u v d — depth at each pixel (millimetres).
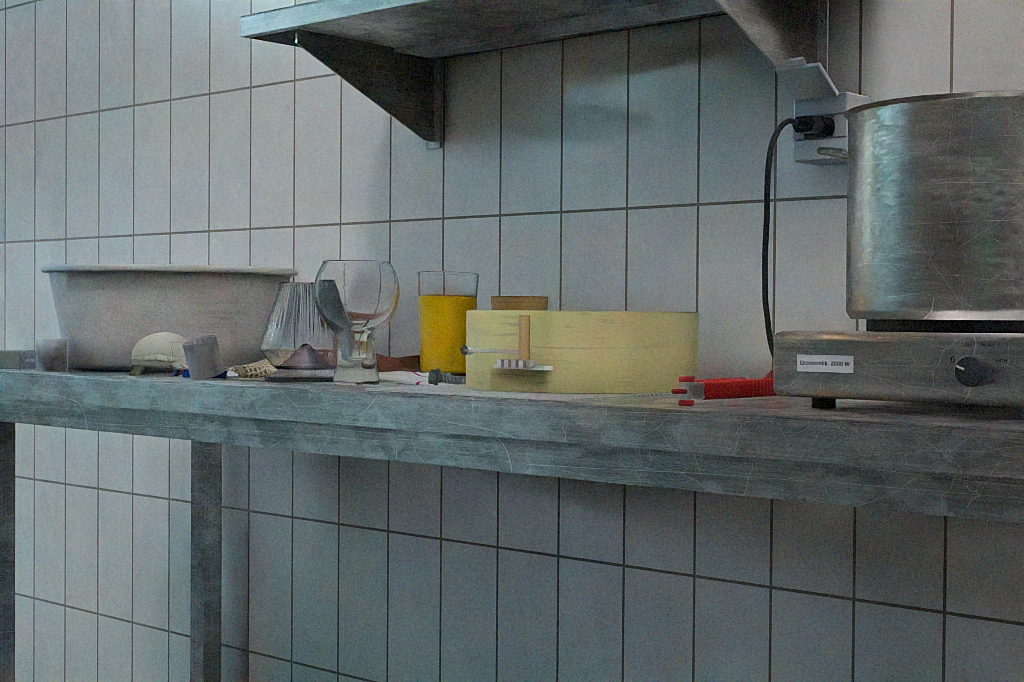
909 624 1807
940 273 1362
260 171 2631
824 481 1351
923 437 1248
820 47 1878
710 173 1995
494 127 2256
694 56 2011
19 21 3167
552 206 2181
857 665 1855
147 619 2871
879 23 1828
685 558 2027
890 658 1825
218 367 1996
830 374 1402
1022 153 1338
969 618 1756
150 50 2849
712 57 1991
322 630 2530
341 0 2021
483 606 2279
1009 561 1723
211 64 2722
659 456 1474
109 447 2953
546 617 2195
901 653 1815
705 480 1437
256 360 2321
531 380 1634
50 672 3106
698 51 2006
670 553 2044
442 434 1674
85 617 3016
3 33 3211
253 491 2651
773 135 1738
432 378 1831
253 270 2258
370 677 2451
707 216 1999
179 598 2802
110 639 2956
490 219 2263
